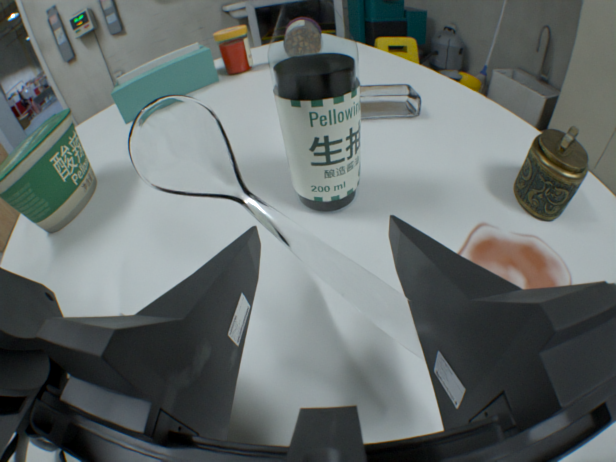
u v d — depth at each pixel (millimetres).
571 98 1022
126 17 1524
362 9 1926
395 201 206
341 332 148
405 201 205
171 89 417
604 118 847
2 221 1445
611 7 425
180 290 68
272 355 143
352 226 196
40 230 253
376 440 107
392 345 139
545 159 147
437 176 220
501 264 158
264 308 163
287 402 125
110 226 231
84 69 1631
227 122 327
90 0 1219
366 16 2001
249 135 296
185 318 57
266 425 118
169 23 1769
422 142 253
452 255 71
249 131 302
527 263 154
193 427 52
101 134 413
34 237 246
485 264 161
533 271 149
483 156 232
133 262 198
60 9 1100
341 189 184
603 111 834
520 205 188
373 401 121
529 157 167
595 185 190
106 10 1355
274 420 119
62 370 71
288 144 166
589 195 183
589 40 691
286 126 154
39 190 194
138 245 209
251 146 280
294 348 145
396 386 124
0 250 1366
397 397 120
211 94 411
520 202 185
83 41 1448
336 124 145
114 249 210
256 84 407
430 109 298
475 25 1765
